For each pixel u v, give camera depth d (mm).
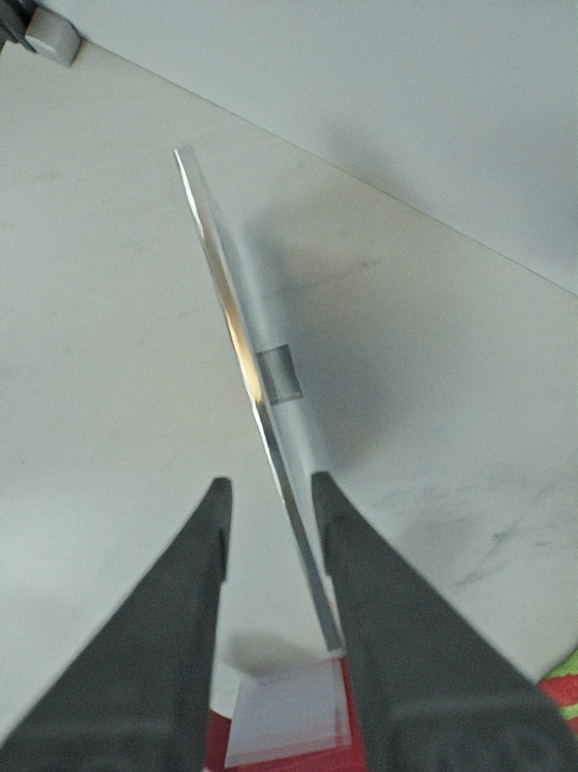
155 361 289
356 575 76
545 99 139
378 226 279
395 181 254
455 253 281
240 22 178
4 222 280
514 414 292
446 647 59
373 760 58
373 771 58
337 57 170
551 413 292
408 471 297
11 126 273
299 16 158
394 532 302
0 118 273
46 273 283
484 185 209
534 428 293
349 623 73
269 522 301
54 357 289
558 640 310
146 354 289
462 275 283
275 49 185
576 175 168
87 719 50
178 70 249
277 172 276
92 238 281
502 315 285
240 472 297
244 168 276
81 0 222
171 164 276
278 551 303
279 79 207
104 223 280
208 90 256
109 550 304
